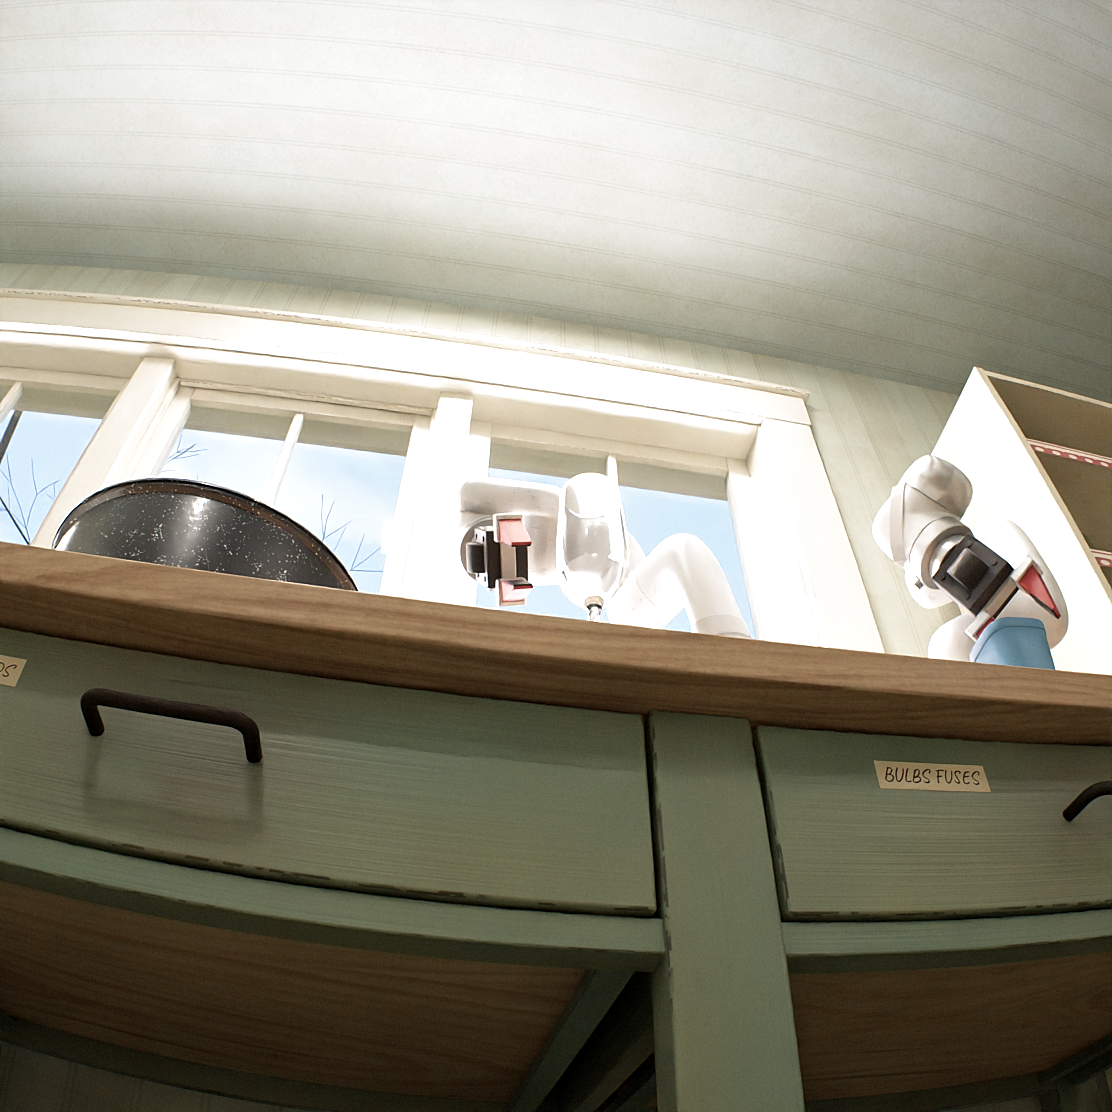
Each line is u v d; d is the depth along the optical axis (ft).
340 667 1.817
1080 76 5.386
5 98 5.420
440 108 5.788
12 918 1.757
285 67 5.526
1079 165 5.876
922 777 1.882
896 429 6.721
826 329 6.976
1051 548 4.338
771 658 1.894
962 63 5.439
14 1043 2.410
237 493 2.651
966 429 5.331
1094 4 4.982
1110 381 7.208
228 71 5.511
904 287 6.697
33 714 1.589
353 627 1.753
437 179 6.149
